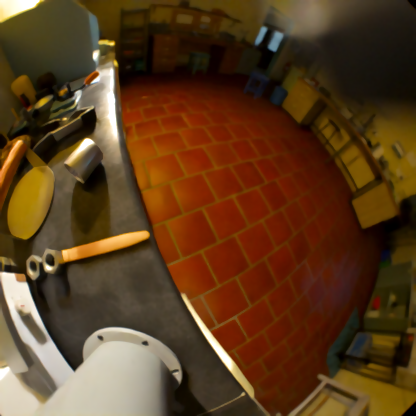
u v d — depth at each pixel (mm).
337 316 896
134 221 176
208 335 261
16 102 164
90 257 145
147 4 743
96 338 96
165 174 1135
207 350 128
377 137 1047
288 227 1184
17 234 111
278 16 2266
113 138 217
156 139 1258
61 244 138
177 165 1188
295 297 942
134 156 1145
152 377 64
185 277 883
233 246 1025
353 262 1229
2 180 74
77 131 210
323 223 1314
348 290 1051
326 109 1715
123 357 75
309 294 969
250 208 1171
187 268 909
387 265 1161
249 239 1069
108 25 836
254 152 1447
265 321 832
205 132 1413
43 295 99
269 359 680
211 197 1138
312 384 492
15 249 103
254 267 992
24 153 111
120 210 177
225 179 1228
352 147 1569
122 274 148
